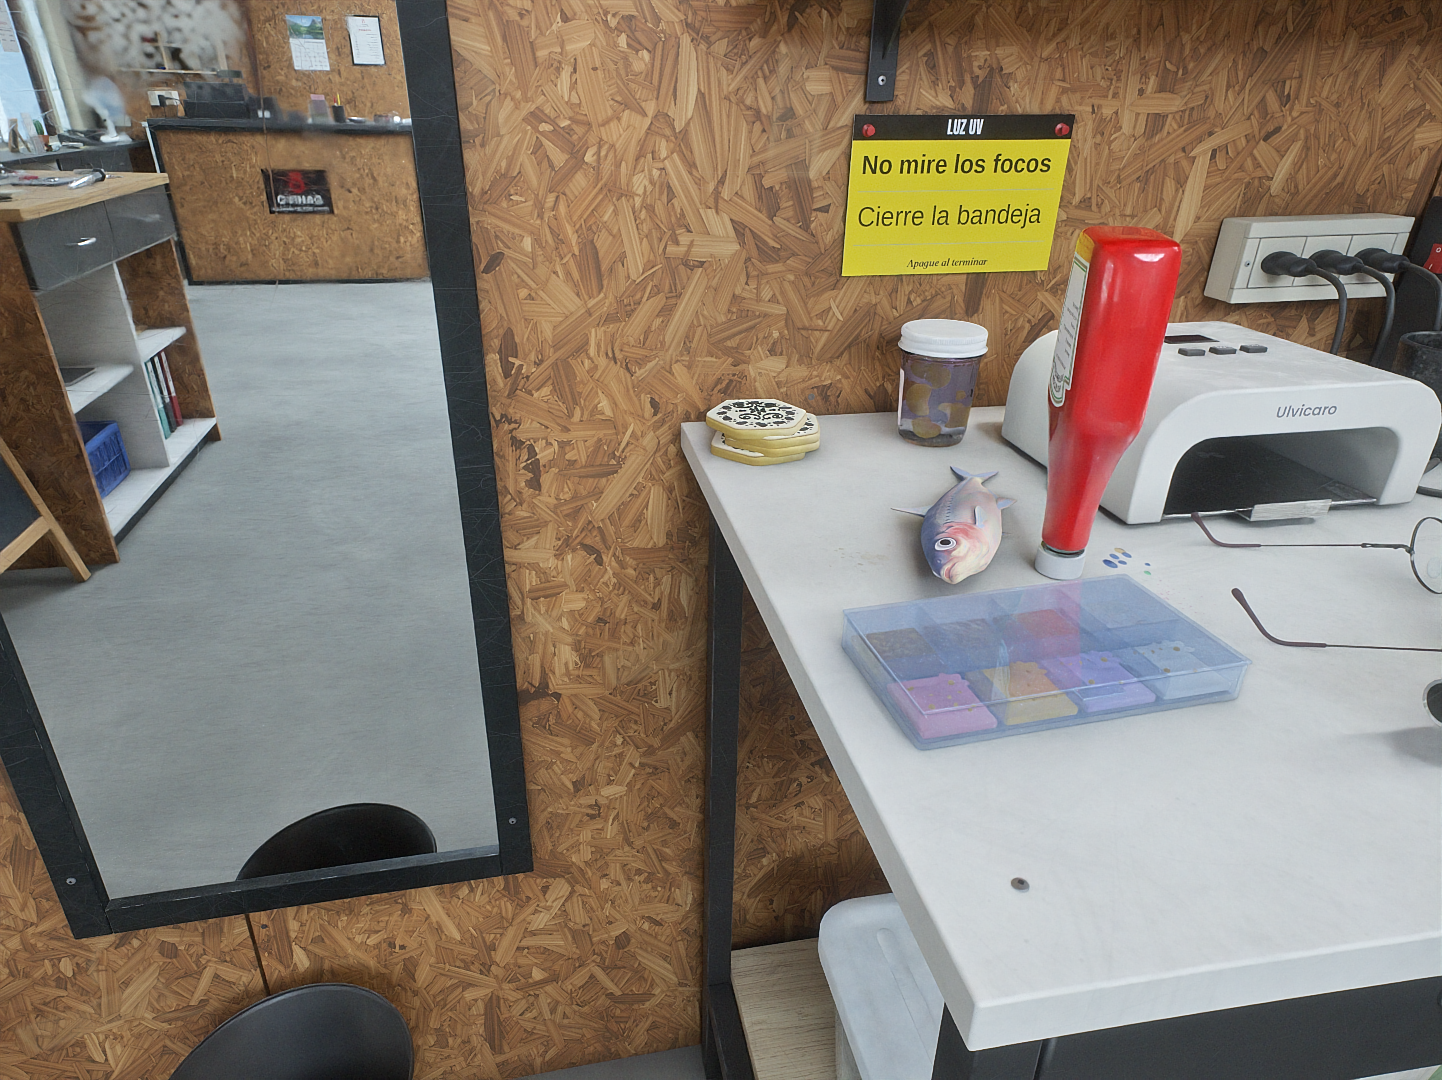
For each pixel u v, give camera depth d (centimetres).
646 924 114.0
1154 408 62.8
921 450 79.2
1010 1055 37.9
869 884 118.7
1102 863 36.8
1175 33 79.1
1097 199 84.1
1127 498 64.4
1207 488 69.7
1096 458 52.6
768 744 105.1
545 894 108.6
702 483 76.0
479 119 71.7
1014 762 42.3
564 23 70.0
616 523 89.1
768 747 105.3
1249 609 51.9
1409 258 88.2
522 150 73.2
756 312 82.6
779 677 101.2
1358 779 41.7
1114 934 33.8
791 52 73.9
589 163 74.5
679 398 84.7
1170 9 78.2
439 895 105.5
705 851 106.5
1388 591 57.5
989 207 82.0
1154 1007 33.0
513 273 77.1
